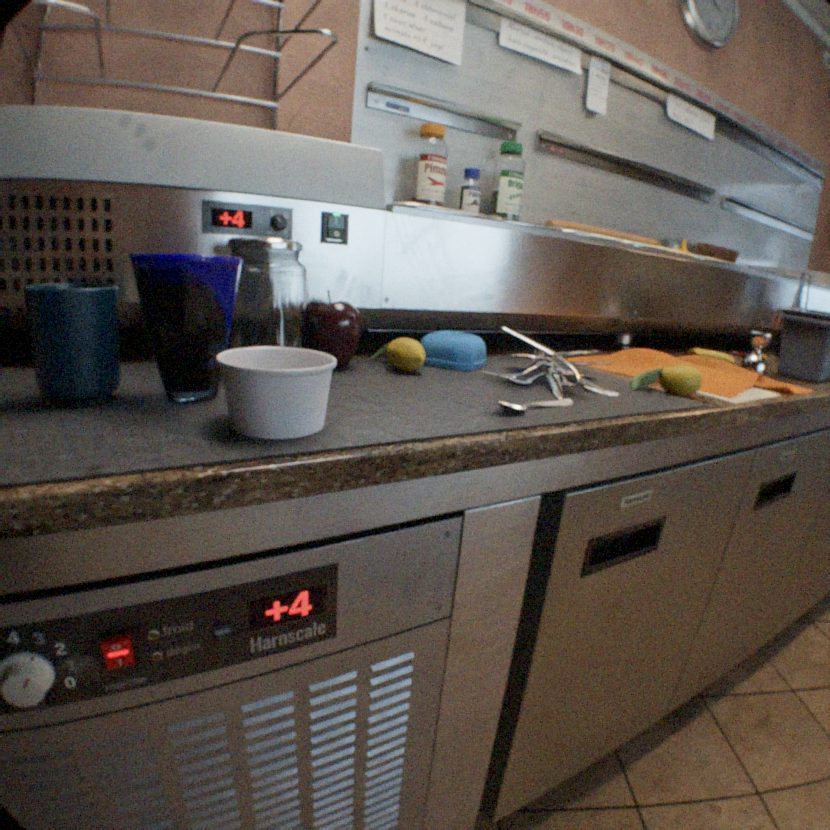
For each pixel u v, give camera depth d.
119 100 0.835
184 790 0.420
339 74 1.017
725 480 0.760
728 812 0.911
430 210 0.767
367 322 0.760
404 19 1.026
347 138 1.071
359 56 1.022
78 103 0.801
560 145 1.344
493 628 0.573
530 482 0.530
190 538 0.360
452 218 0.786
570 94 1.320
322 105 1.022
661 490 0.665
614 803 0.945
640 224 1.610
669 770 1.022
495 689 0.616
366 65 1.036
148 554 0.347
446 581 0.505
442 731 0.589
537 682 0.659
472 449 0.435
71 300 0.383
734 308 1.217
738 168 1.799
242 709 0.423
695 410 0.617
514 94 1.236
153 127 0.533
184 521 0.354
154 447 0.350
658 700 0.920
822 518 1.123
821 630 1.511
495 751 0.722
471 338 0.731
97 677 0.347
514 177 1.212
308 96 1.001
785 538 1.010
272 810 0.484
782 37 1.737
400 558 0.464
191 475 0.321
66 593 0.336
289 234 0.631
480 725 0.627
